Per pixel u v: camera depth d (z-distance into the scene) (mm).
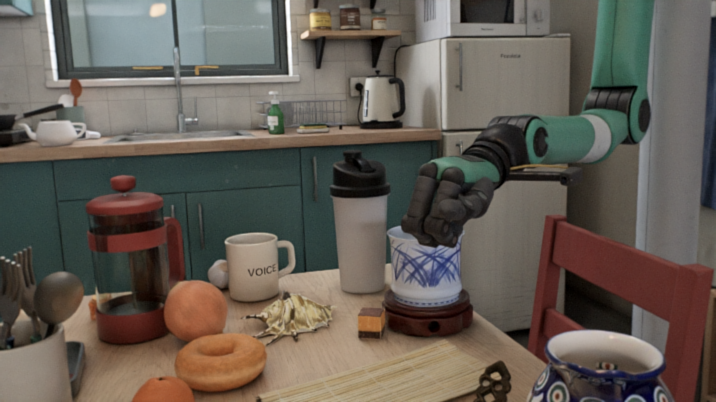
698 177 1263
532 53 2447
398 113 2513
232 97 2763
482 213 672
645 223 1306
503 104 2446
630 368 466
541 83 2477
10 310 521
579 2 2836
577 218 2973
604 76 1097
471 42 2370
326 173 2342
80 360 704
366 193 938
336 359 736
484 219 2498
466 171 678
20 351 526
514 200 2522
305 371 706
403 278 806
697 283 742
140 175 2161
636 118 1061
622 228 2663
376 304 924
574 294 3180
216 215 2253
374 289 976
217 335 725
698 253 2268
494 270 2545
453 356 711
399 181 2427
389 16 2911
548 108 2503
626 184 2618
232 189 2264
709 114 2086
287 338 804
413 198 680
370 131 2400
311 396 630
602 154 1006
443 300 803
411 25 2947
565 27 2954
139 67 2707
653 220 1288
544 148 832
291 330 816
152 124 2688
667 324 1303
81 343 751
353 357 740
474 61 2385
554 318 1058
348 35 2685
